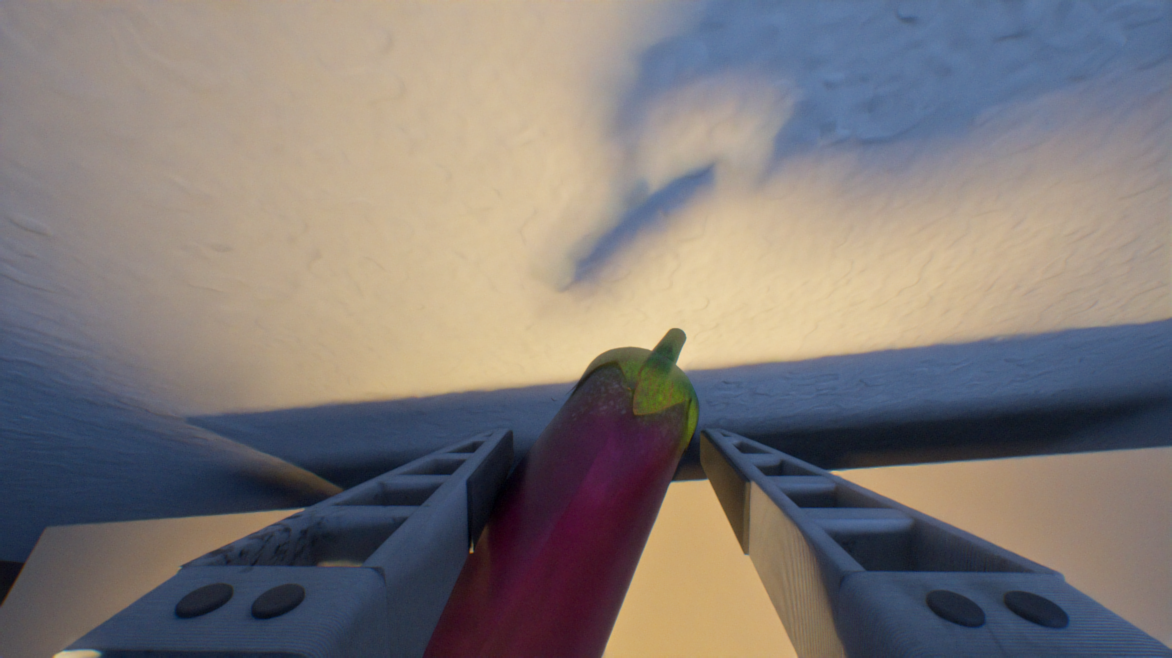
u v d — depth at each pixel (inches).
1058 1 6.99
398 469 3.36
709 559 10.76
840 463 29.04
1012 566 2.02
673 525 11.22
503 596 3.20
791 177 9.41
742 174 9.24
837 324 14.53
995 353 17.32
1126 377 20.60
